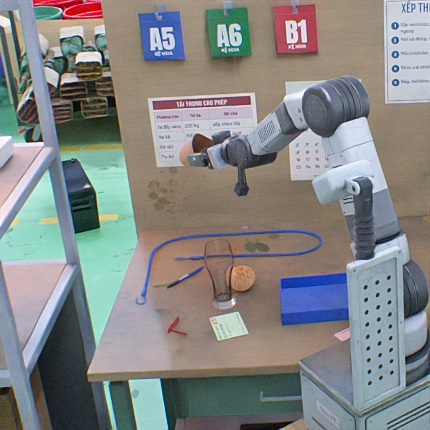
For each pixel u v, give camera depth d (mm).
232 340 2249
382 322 1669
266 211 2791
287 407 2237
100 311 3943
